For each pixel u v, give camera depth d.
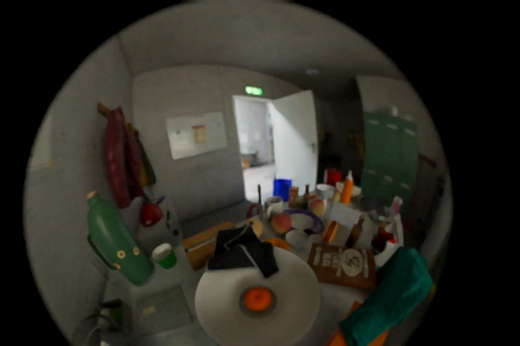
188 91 1.192
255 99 1.751
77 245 0.177
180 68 0.893
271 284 0.270
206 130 1.615
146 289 0.279
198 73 1.073
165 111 1.201
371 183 1.224
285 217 0.425
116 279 0.289
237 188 2.311
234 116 1.707
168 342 0.145
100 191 0.424
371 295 0.112
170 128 1.352
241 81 1.420
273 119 2.116
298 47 0.488
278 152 2.386
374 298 0.101
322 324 0.152
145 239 0.841
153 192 1.611
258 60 1.013
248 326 0.181
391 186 0.863
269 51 0.732
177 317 0.206
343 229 0.399
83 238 0.226
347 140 2.440
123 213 0.682
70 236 0.148
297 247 0.355
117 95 0.435
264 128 5.213
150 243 0.876
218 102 1.484
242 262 0.301
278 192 2.180
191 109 1.367
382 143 0.774
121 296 0.230
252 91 1.575
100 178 0.428
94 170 0.361
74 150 0.160
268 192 2.712
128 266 0.244
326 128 2.897
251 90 1.558
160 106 1.123
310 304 0.170
